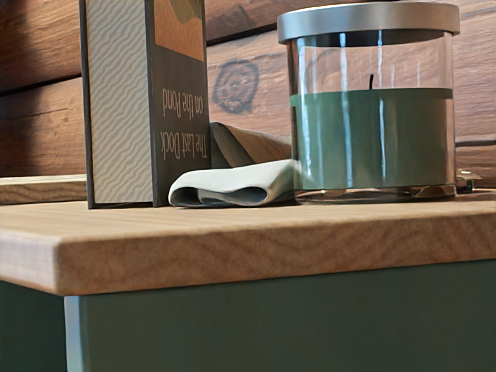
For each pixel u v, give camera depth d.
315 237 0.443
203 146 0.747
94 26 0.627
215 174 0.588
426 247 0.463
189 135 0.707
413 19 0.544
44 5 1.501
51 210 0.645
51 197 0.776
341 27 0.544
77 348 0.423
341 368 0.461
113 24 0.625
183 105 0.694
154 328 0.429
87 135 0.625
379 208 0.511
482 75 0.725
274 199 0.585
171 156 0.658
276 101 0.962
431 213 0.466
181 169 0.682
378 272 0.468
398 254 0.458
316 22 0.550
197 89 0.736
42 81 1.599
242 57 1.040
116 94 0.626
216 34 1.104
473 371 0.487
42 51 1.535
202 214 0.523
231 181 0.575
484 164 0.741
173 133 0.665
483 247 0.474
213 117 1.067
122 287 0.412
